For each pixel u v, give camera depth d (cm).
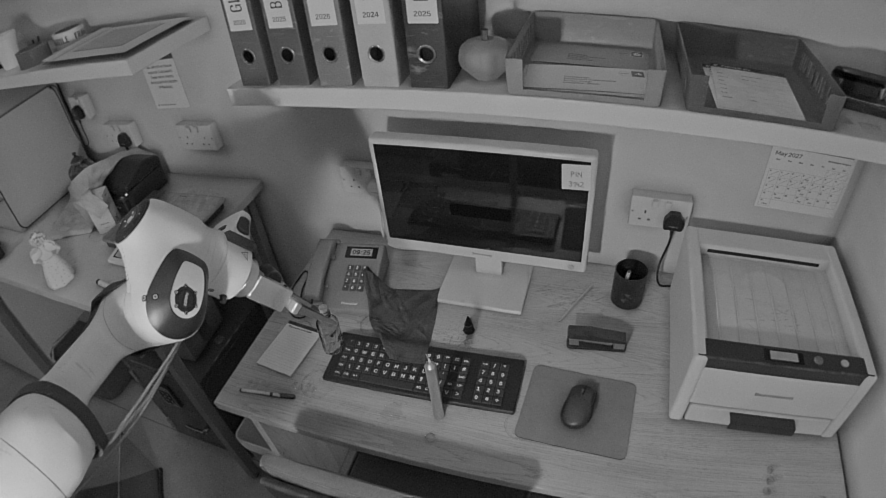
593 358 116.6
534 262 124.9
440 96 88.3
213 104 141.7
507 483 96.3
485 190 115.3
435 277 140.8
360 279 135.3
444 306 132.5
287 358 121.7
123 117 155.5
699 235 112.9
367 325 129.3
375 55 94.4
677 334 108.1
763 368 85.5
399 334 125.6
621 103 80.1
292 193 156.0
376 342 122.3
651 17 96.0
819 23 85.2
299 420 109.1
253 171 154.7
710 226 122.8
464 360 116.3
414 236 130.3
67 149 160.2
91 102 155.0
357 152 139.2
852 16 81.8
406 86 90.6
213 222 140.6
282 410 111.2
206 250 64.8
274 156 148.3
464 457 100.5
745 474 90.8
